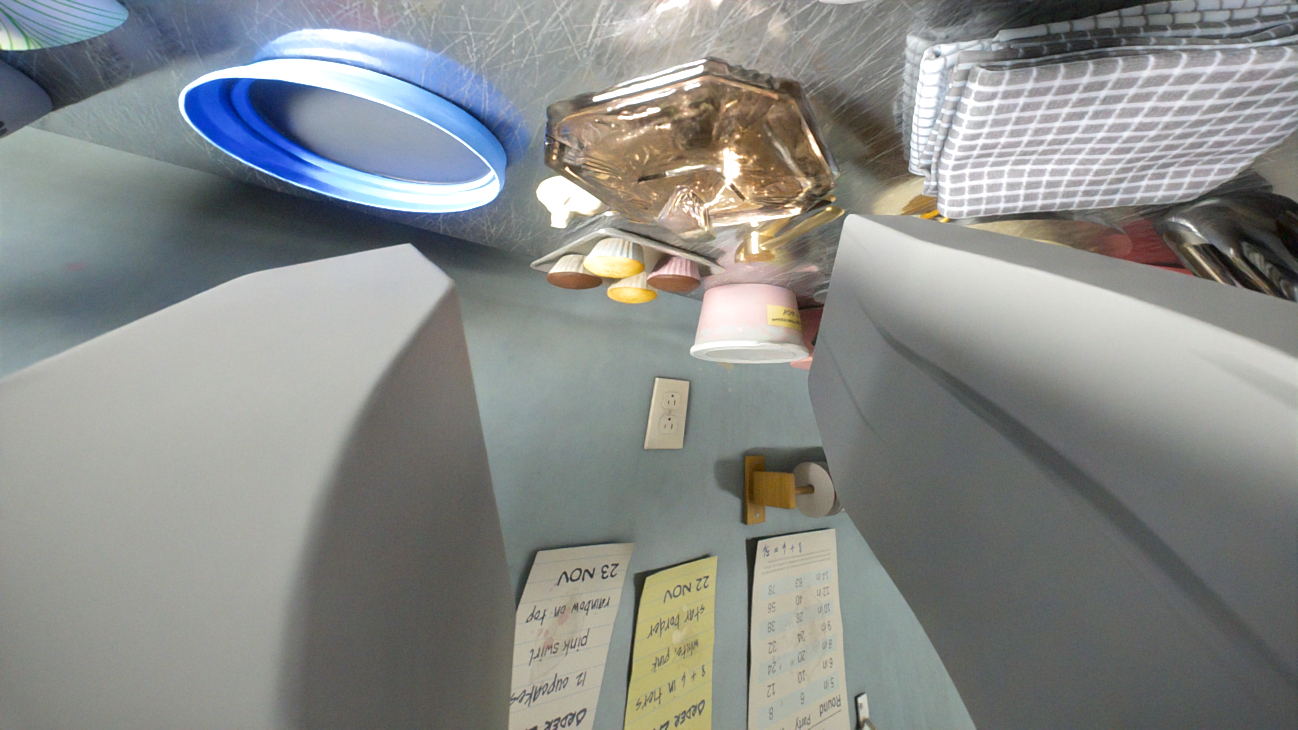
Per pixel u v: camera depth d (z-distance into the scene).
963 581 0.054
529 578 0.436
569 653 0.430
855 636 0.669
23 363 0.311
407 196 0.366
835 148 0.319
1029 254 0.050
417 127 0.299
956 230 0.065
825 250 0.496
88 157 0.384
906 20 0.220
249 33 0.235
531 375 0.544
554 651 0.423
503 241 0.490
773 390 0.831
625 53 0.242
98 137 0.324
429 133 0.305
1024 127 0.215
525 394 0.527
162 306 0.369
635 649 0.467
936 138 0.257
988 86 0.192
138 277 0.368
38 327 0.323
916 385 0.058
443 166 0.344
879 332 0.065
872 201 0.390
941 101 0.244
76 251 0.353
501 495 0.460
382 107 0.282
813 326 0.701
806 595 0.645
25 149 0.362
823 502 0.665
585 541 0.490
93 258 0.357
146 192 0.397
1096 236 0.423
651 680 0.464
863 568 0.753
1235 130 0.203
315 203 0.482
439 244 0.550
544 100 0.278
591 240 0.479
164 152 0.340
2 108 0.260
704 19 0.221
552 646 0.424
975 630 0.053
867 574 0.752
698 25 0.225
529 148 0.326
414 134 0.306
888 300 0.063
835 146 0.317
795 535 0.683
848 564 0.734
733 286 0.607
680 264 0.504
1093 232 0.415
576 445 0.537
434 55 0.246
